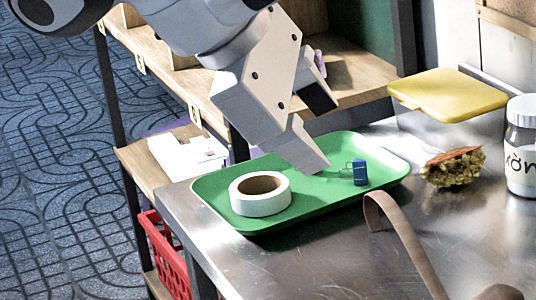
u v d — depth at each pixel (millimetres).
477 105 1252
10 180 3309
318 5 1753
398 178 1197
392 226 1136
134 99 3826
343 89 1522
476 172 1193
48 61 4393
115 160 3343
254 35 769
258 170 1294
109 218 2973
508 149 1141
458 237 1094
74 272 2712
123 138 2327
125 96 3868
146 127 3563
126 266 2708
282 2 1724
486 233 1093
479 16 1327
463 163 1188
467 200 1165
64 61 4361
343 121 1837
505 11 1273
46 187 3223
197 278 1319
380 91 1517
